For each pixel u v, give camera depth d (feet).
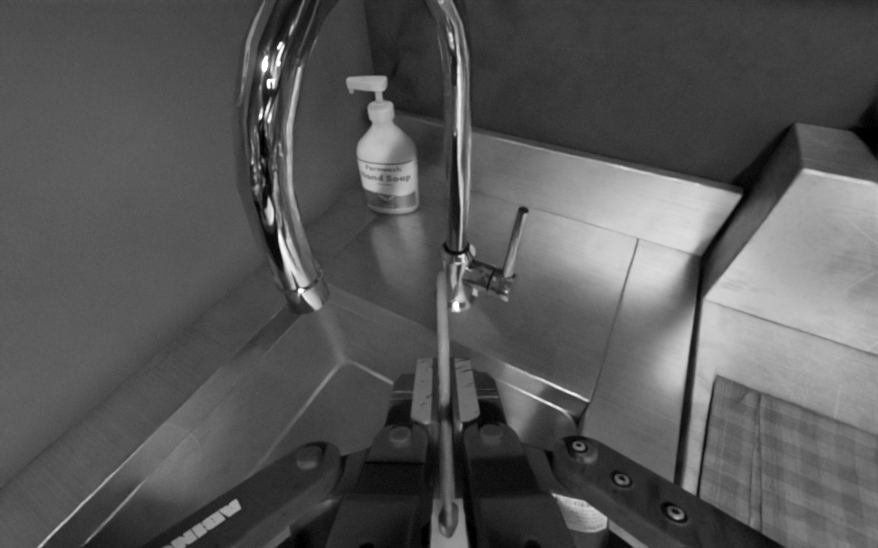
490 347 1.392
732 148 1.407
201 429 1.388
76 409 1.237
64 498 1.099
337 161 1.937
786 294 1.330
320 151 1.809
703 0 1.188
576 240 1.761
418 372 0.377
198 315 1.522
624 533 1.000
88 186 1.066
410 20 1.681
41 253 1.025
